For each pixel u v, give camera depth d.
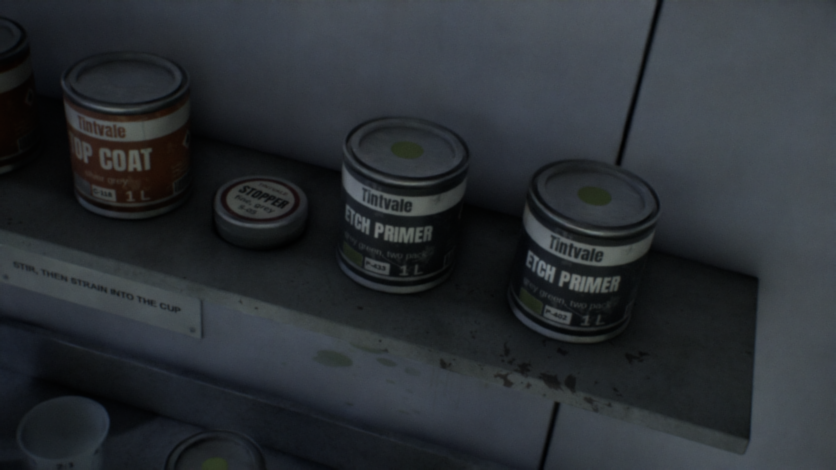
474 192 1.006
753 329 0.899
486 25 0.907
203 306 1.205
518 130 0.954
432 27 0.923
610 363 0.843
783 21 0.830
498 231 0.980
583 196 0.832
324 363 1.198
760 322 0.991
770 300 0.975
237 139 1.057
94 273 1.223
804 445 1.056
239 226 0.903
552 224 0.806
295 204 0.933
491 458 1.202
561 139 0.946
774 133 0.884
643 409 0.805
